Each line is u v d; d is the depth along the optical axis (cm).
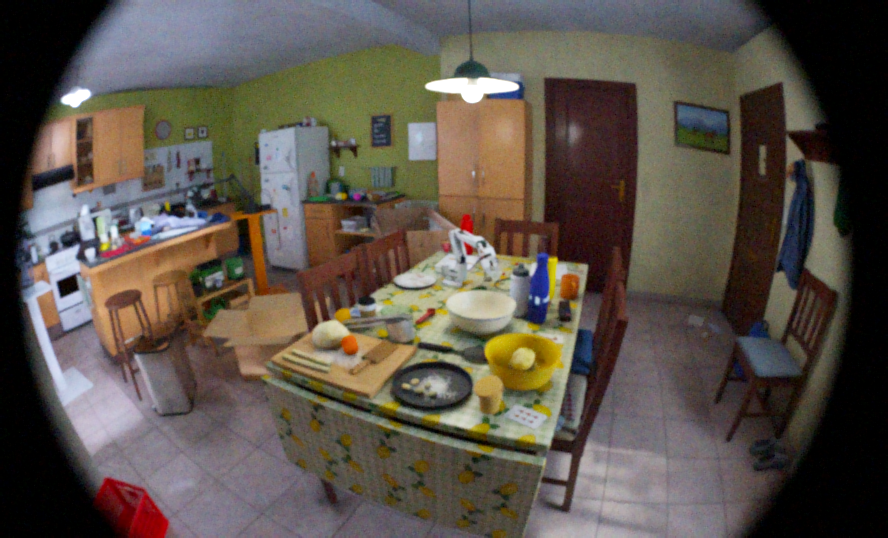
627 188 323.1
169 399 175.0
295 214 406.2
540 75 322.8
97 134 275.9
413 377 107.9
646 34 258.8
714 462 132.3
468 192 344.0
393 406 94.9
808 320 124.2
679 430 163.3
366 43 360.0
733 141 259.0
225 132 493.4
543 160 347.6
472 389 101.7
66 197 266.3
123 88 295.5
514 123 307.0
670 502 118.4
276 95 452.1
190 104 420.9
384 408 95.0
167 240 239.7
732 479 116.4
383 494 103.7
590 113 317.0
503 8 254.3
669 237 315.4
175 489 124.5
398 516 132.8
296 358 110.7
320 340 117.9
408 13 270.5
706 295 311.0
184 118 417.7
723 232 288.2
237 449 162.5
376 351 116.8
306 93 432.1
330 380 102.7
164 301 264.0
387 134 403.6
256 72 420.4
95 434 139.0
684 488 123.5
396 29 273.1
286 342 202.1
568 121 328.6
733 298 270.4
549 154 342.4
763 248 211.5
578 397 137.4
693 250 307.3
